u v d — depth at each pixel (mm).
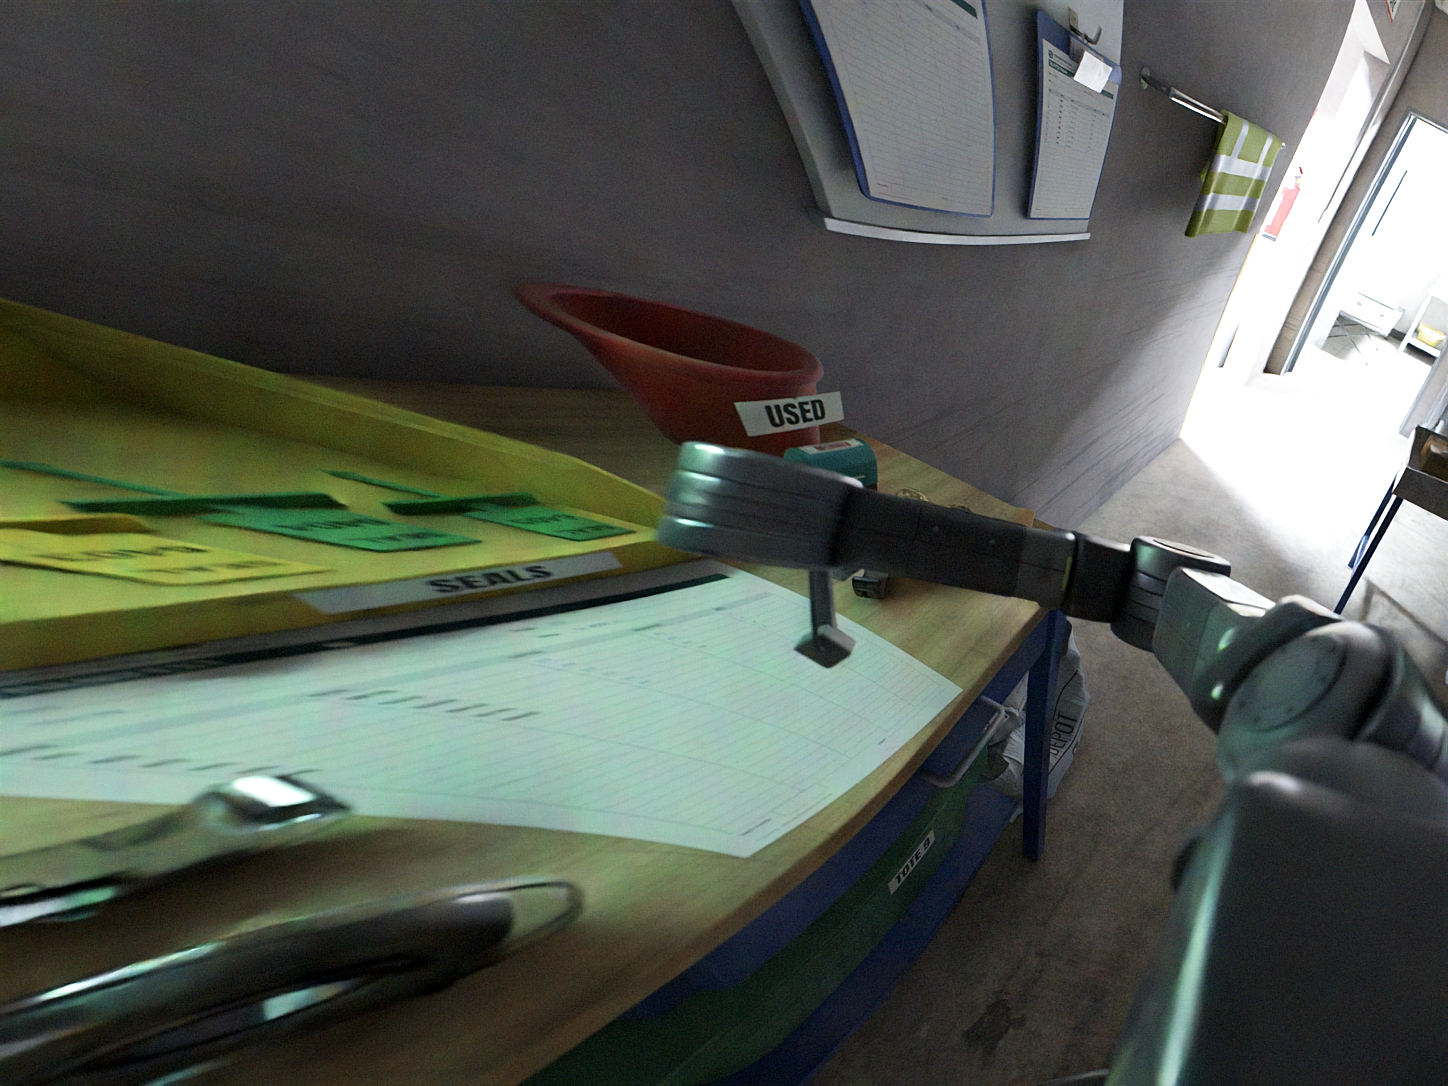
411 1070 317
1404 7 2450
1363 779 216
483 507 486
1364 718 244
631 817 384
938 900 942
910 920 900
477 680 416
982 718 697
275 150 508
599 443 570
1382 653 264
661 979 355
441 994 331
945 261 873
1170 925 170
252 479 468
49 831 352
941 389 1009
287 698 394
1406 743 253
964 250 899
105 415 477
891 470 714
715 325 601
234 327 521
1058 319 1307
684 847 381
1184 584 433
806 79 646
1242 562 2509
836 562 349
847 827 425
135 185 493
